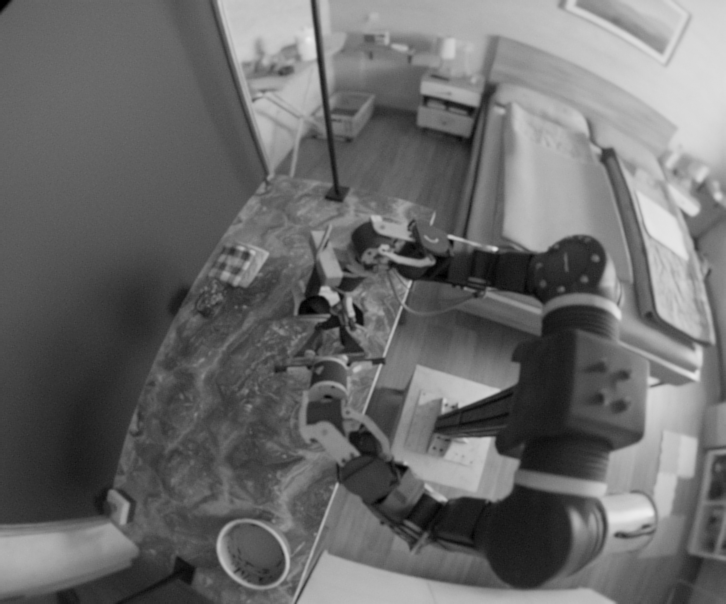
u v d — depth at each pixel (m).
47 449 0.317
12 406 0.233
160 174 0.467
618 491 1.250
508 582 0.200
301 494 0.564
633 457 1.313
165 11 0.211
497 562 0.220
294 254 0.756
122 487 0.530
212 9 0.297
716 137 0.956
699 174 1.272
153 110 0.360
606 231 1.043
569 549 0.174
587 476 0.207
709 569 0.797
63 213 0.279
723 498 1.026
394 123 2.206
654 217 1.176
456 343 1.536
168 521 0.516
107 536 0.799
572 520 0.188
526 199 1.070
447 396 0.973
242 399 0.627
